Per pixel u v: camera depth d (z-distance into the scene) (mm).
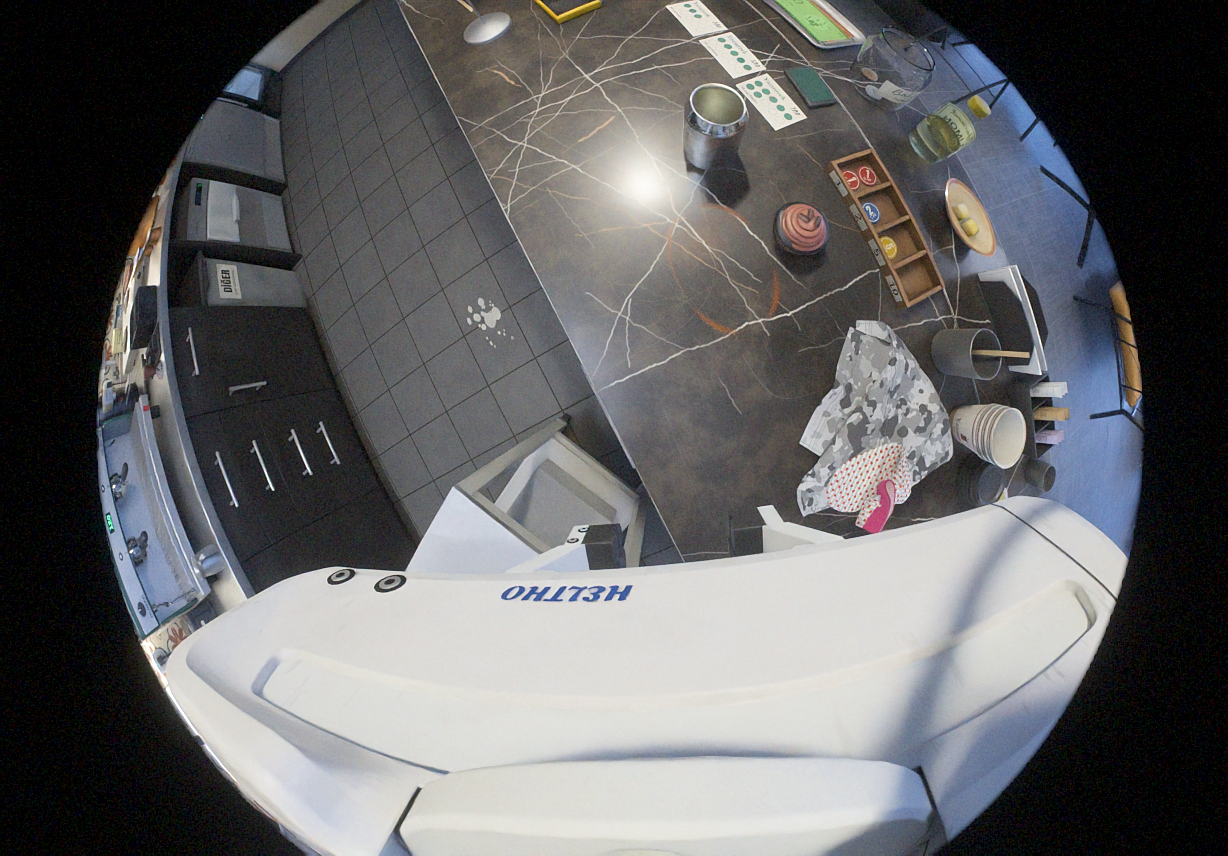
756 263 448
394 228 1392
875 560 64
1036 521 54
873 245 410
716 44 386
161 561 608
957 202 380
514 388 1459
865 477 468
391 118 1293
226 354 926
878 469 460
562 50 410
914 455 450
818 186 418
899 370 420
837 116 391
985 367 374
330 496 1222
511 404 1471
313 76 1246
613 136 435
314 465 1202
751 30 373
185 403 718
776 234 424
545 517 1190
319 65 1227
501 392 1467
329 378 1428
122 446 533
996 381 428
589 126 434
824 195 420
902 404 445
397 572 89
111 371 580
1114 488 1141
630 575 77
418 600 74
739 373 475
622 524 1275
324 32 1121
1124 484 1105
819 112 394
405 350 1480
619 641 58
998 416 342
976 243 384
